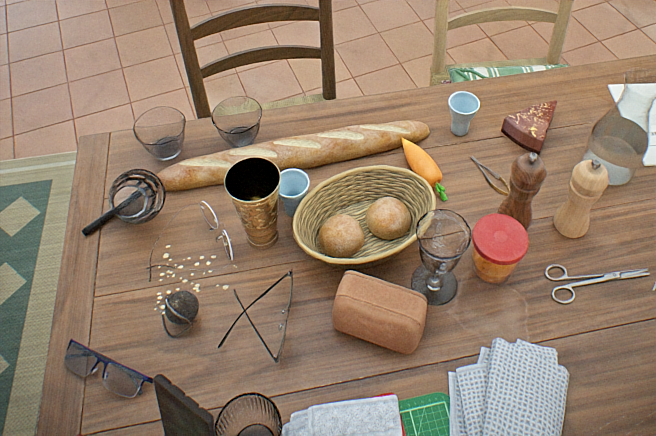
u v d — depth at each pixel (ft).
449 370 3.009
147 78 7.933
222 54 8.255
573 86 4.375
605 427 2.831
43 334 5.597
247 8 5.010
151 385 2.959
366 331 3.008
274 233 3.443
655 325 3.165
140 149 3.974
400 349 2.999
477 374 2.954
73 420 2.852
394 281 3.335
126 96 7.709
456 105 4.011
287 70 8.037
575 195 3.307
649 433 2.814
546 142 4.016
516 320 3.183
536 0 9.082
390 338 2.977
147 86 7.832
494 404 2.785
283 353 3.066
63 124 7.382
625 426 2.834
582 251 3.461
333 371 3.005
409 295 3.009
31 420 5.095
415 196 3.565
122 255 3.445
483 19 5.712
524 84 4.389
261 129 4.093
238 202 3.098
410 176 3.567
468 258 3.431
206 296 3.275
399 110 4.213
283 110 4.213
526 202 3.400
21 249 6.201
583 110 4.213
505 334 3.132
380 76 7.959
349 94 7.734
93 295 3.282
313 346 3.090
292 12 5.116
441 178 3.720
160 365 3.025
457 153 3.952
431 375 2.992
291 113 4.193
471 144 4.004
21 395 5.232
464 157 3.930
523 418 2.732
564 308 3.229
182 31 4.873
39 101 7.648
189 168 3.702
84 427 2.831
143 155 3.940
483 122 4.137
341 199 3.614
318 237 3.446
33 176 6.833
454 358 3.050
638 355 3.059
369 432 2.676
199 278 3.349
